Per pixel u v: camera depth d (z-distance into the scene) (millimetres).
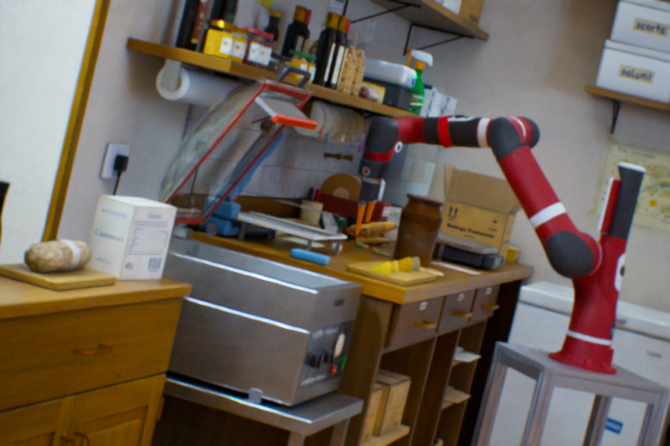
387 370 4948
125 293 3209
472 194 5845
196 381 3885
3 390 2810
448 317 4921
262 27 4745
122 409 3381
